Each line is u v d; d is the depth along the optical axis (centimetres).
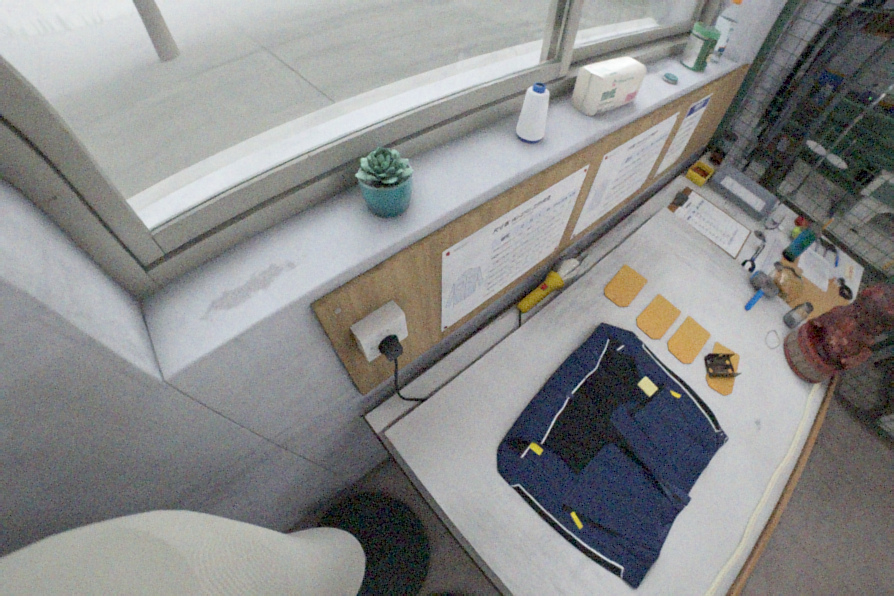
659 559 64.7
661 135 99.5
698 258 111.5
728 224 129.0
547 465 75.9
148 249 44.2
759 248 121.2
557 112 77.7
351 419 92.4
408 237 56.2
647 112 85.0
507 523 69.6
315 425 80.2
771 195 136.3
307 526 134.1
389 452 82.0
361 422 98.9
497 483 74.1
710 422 79.1
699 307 100.8
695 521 68.7
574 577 63.5
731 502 70.5
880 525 131.1
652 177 124.2
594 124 75.8
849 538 128.0
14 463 31.7
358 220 57.0
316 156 53.5
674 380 86.7
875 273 127.0
